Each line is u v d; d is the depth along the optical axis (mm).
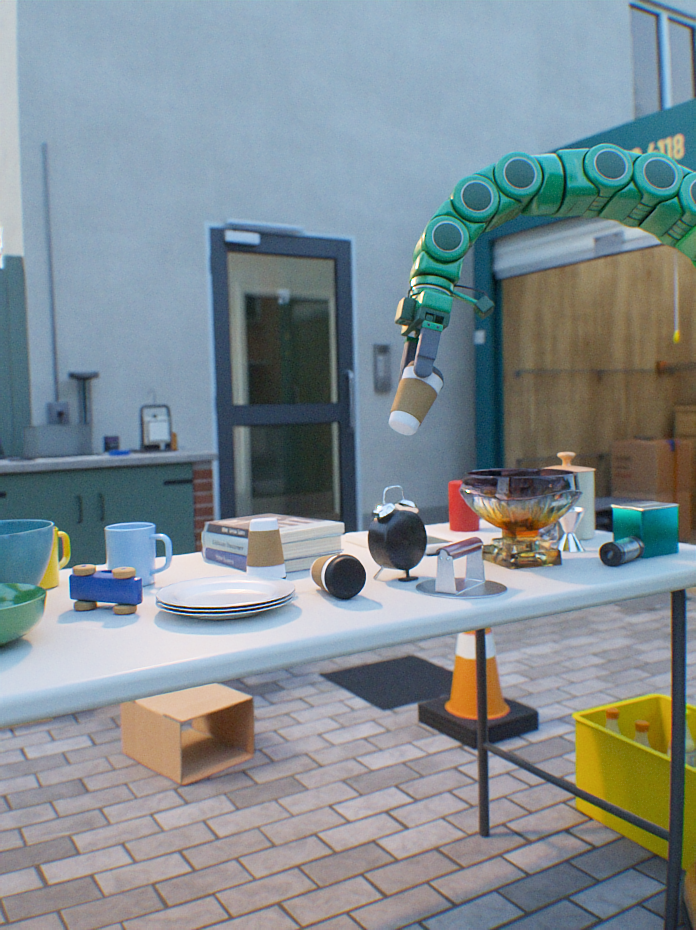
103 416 4669
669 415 6480
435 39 5731
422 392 1258
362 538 1692
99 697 914
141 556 1365
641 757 1907
